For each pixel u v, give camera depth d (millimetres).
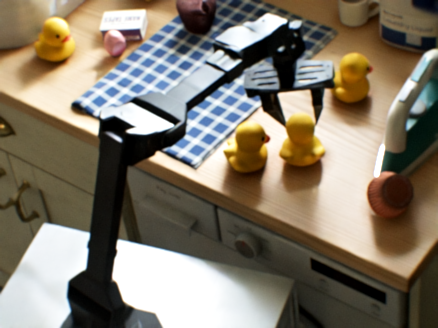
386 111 2115
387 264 1864
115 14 2354
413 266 1855
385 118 2102
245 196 2003
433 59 1985
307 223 1944
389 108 2119
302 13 2342
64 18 2416
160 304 1970
